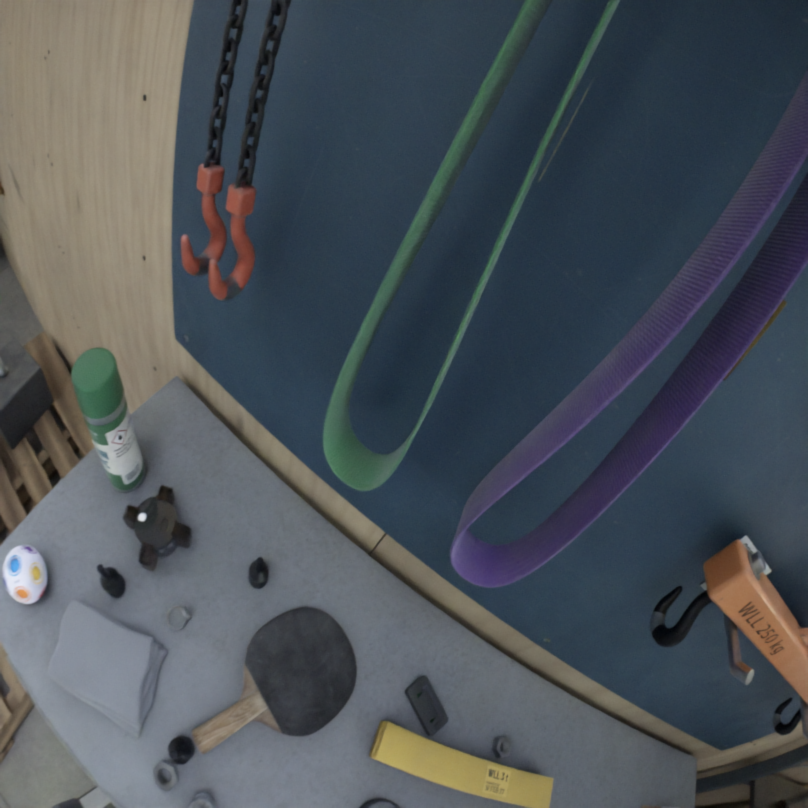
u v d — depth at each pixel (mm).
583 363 274
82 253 631
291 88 258
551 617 459
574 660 494
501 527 411
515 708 509
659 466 280
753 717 375
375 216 293
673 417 193
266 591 473
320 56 234
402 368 362
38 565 285
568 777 452
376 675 468
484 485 325
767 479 223
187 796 267
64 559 341
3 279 1248
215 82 214
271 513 545
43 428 965
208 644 393
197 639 390
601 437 297
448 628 558
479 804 391
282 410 490
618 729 538
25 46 372
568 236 233
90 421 330
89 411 318
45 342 1130
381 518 510
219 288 305
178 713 324
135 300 586
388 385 381
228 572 462
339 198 298
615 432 288
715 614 320
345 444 376
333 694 419
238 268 327
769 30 84
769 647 223
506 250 260
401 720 440
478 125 181
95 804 437
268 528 529
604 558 362
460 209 260
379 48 216
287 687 398
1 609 247
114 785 227
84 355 316
